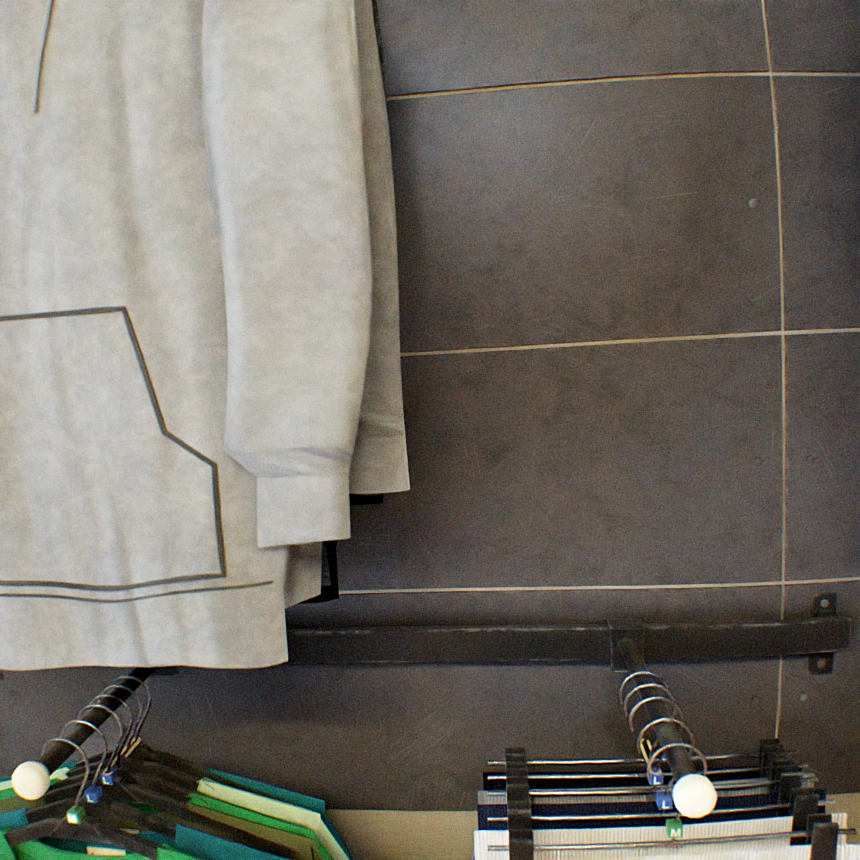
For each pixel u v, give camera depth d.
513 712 0.843
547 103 0.765
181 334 0.506
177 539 0.517
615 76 0.755
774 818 0.614
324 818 0.753
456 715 0.850
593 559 0.814
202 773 0.754
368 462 0.593
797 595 0.796
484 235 0.786
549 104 0.764
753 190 0.754
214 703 0.879
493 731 0.848
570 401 0.797
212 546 0.521
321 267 0.489
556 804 0.671
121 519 0.523
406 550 0.834
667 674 0.820
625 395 0.790
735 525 0.794
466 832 0.869
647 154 0.760
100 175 0.497
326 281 0.492
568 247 0.779
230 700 0.876
